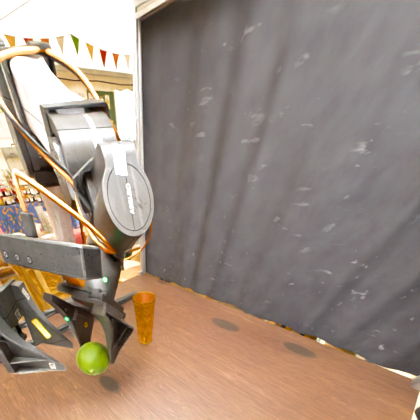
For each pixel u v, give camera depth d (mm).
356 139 320
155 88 474
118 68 4146
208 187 518
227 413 403
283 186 416
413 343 404
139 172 164
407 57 259
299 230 432
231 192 486
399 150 303
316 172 370
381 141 307
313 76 318
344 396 415
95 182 179
